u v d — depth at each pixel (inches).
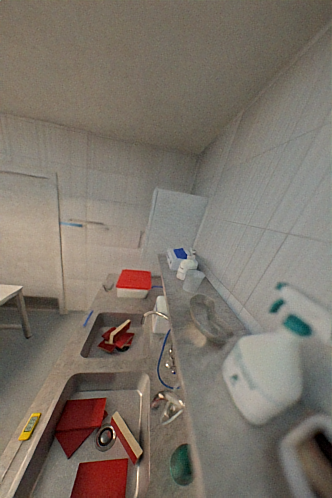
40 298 83.06
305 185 14.22
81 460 24.19
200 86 24.97
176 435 23.79
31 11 17.96
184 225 39.31
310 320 7.58
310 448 7.34
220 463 7.89
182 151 53.74
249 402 9.48
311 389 11.02
